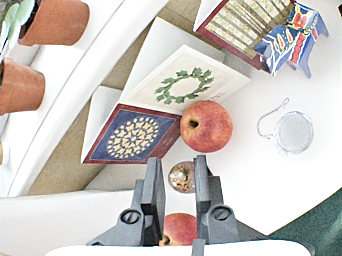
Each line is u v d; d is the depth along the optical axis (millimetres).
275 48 248
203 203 125
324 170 299
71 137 446
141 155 431
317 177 304
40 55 418
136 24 269
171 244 359
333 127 296
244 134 377
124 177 531
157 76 298
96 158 376
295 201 320
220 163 398
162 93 334
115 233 114
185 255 85
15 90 339
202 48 367
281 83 346
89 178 600
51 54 384
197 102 363
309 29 255
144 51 309
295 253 80
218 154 401
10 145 490
